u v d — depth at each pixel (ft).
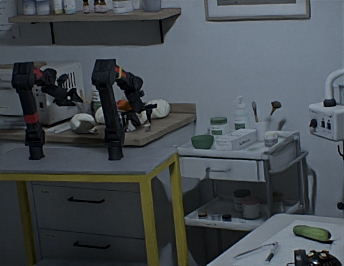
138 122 15.293
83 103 16.631
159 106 16.072
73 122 15.555
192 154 14.812
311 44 15.070
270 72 15.516
